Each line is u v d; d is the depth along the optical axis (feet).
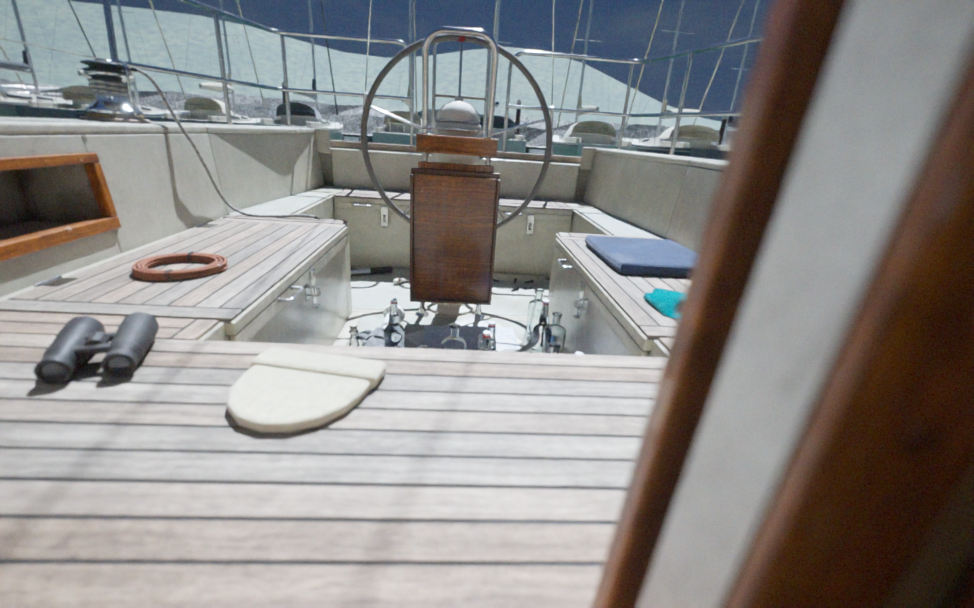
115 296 3.293
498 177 6.142
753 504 0.484
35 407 2.039
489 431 2.097
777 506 0.450
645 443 0.726
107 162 4.230
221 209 6.167
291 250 4.755
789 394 0.450
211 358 2.550
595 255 5.433
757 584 0.468
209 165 5.932
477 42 6.480
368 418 2.126
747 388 0.511
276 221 6.035
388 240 8.970
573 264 5.339
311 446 1.918
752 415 0.499
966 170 0.316
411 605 1.309
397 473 1.801
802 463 0.425
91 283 3.498
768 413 0.476
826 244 0.423
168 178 5.093
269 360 2.395
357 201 8.610
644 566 0.782
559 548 1.525
